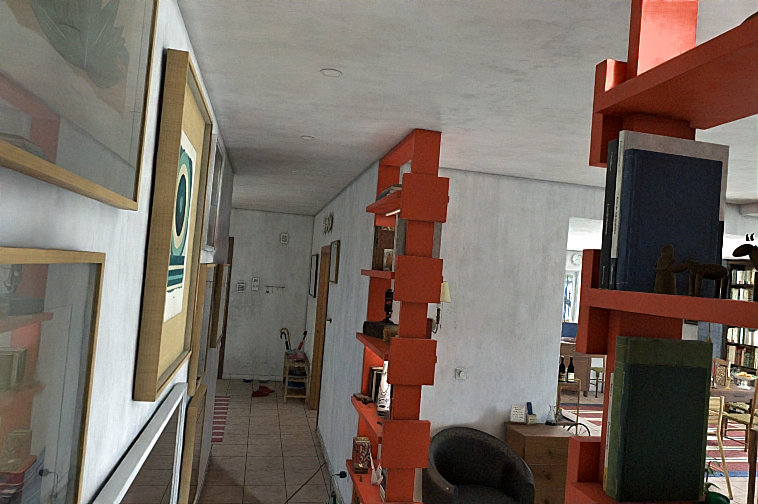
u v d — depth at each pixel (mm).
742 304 829
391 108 2647
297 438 5812
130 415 1541
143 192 1470
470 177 4047
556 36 1738
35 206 794
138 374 1548
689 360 1207
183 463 2812
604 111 1238
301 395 7281
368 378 3833
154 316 1558
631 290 1136
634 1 1264
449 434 3796
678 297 956
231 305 8403
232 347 8403
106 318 1215
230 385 7994
